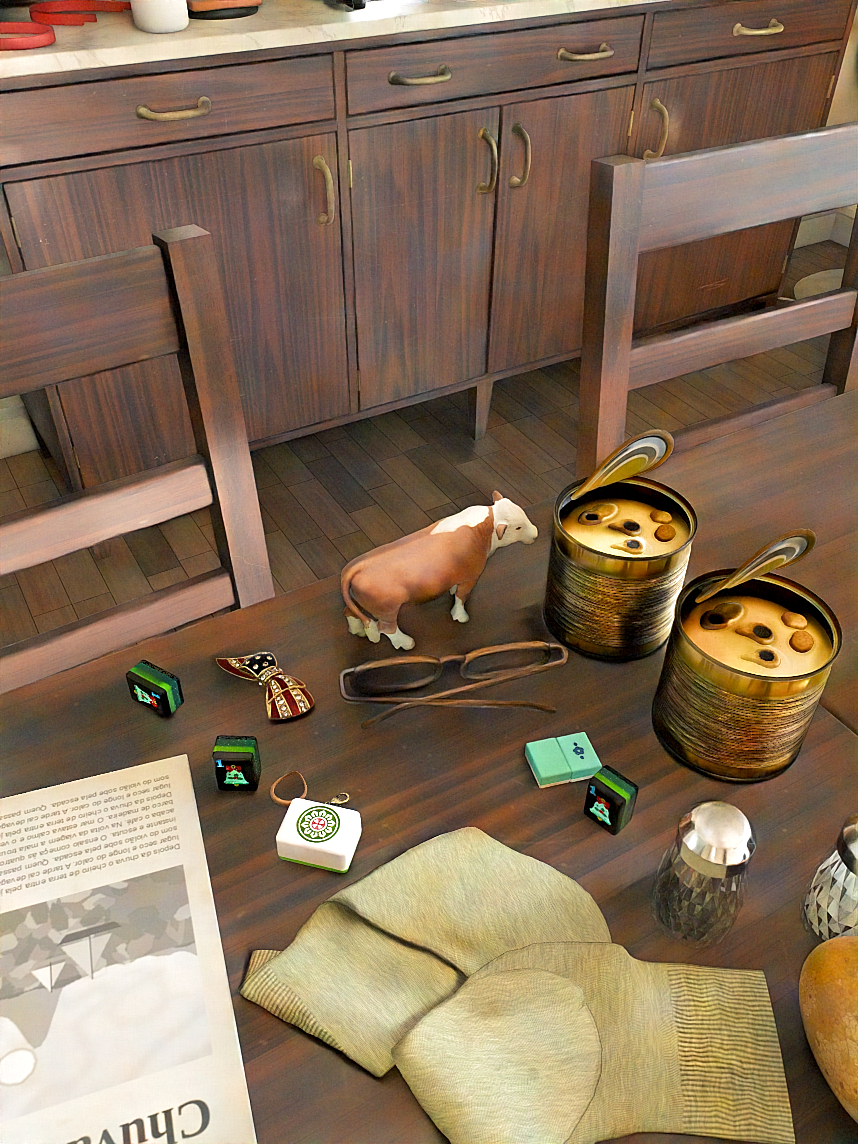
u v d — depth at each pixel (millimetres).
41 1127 395
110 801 516
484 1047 421
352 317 1843
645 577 568
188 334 744
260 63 1502
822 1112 410
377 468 2123
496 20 1642
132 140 1470
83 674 598
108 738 559
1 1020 428
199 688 590
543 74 1762
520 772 543
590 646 608
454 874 483
